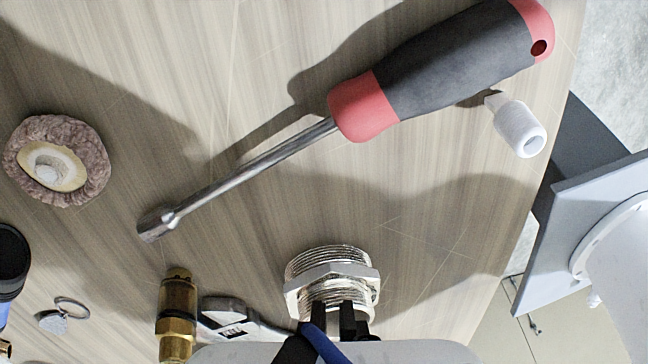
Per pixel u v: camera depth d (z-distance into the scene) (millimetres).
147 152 178
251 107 172
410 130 194
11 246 187
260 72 161
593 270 300
